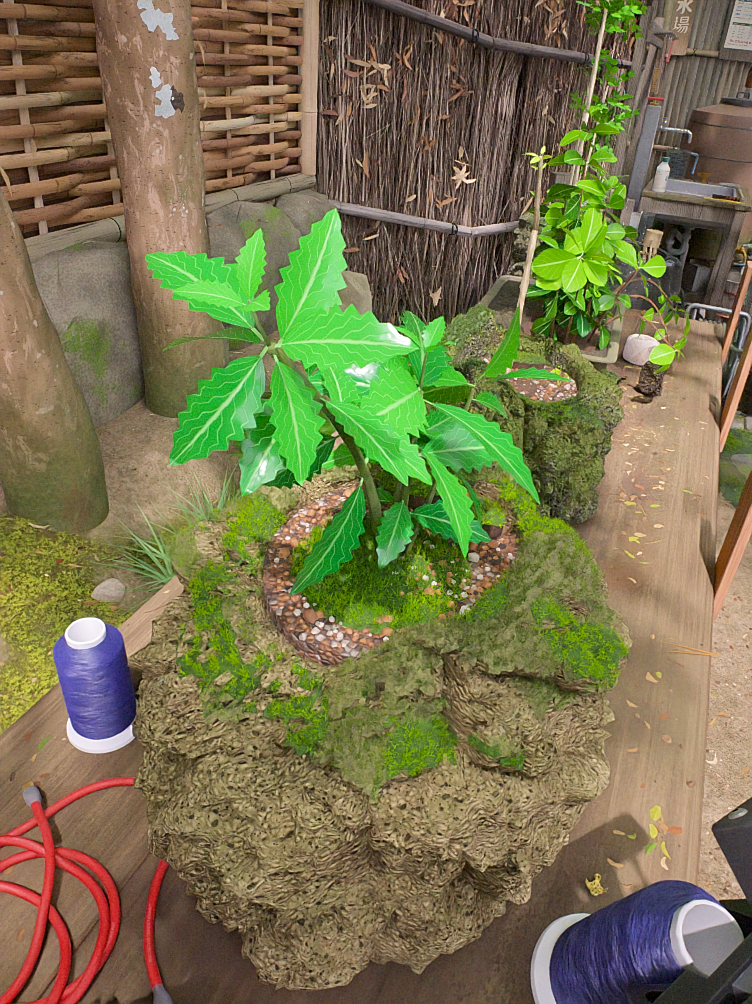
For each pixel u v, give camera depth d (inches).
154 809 19.97
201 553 21.92
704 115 152.09
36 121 61.76
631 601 34.65
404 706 16.28
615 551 38.13
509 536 22.78
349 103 103.62
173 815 16.55
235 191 88.10
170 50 52.99
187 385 68.62
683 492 43.87
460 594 19.96
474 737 16.49
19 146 60.77
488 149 116.51
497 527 22.10
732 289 159.28
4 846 22.25
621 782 25.80
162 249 60.85
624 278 117.48
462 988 19.63
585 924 14.12
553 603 18.16
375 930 17.87
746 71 161.67
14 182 61.84
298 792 16.04
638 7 67.23
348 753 16.08
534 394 38.94
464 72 107.51
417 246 118.63
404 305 125.59
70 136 64.68
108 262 65.18
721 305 162.43
